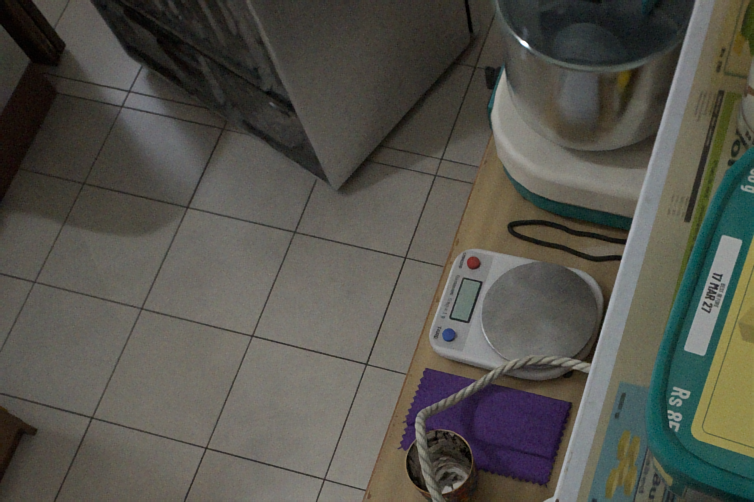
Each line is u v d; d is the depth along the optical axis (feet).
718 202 0.993
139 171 6.762
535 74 2.801
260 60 5.451
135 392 6.208
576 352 3.171
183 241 6.560
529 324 3.212
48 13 7.266
